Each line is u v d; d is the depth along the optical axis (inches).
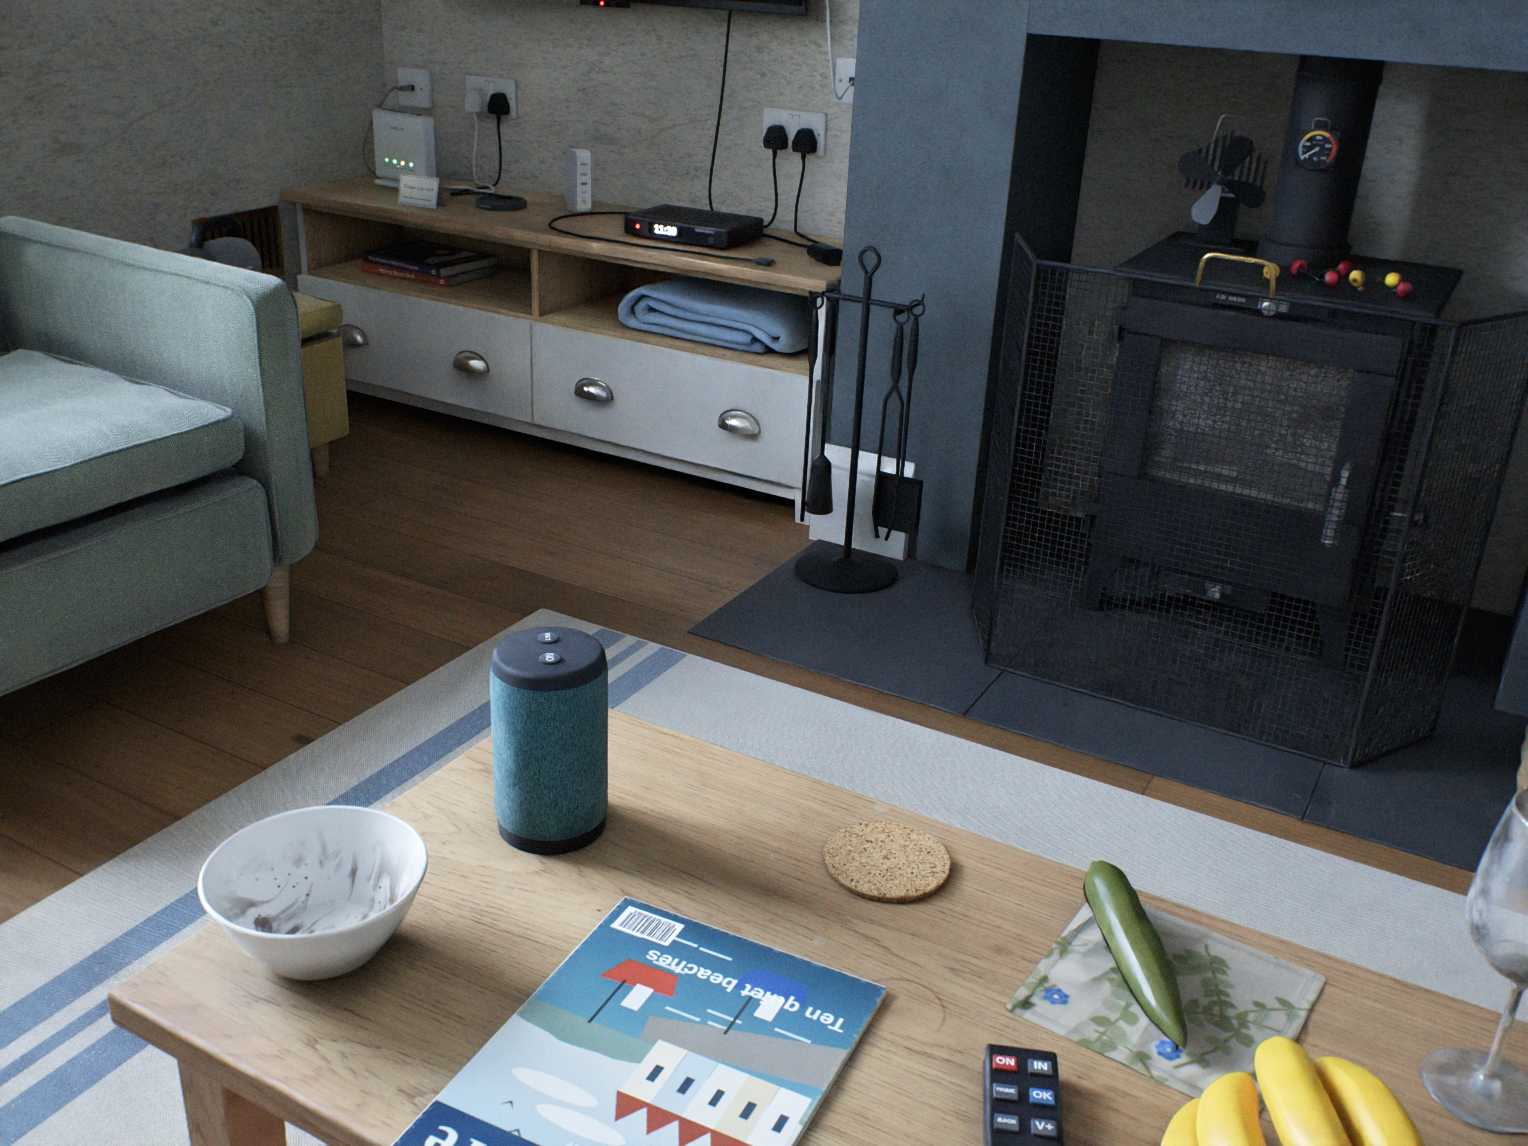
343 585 99.30
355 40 132.38
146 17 113.17
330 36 129.71
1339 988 39.76
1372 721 81.64
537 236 114.68
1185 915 42.45
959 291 98.01
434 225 119.67
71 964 62.77
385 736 81.05
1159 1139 34.49
